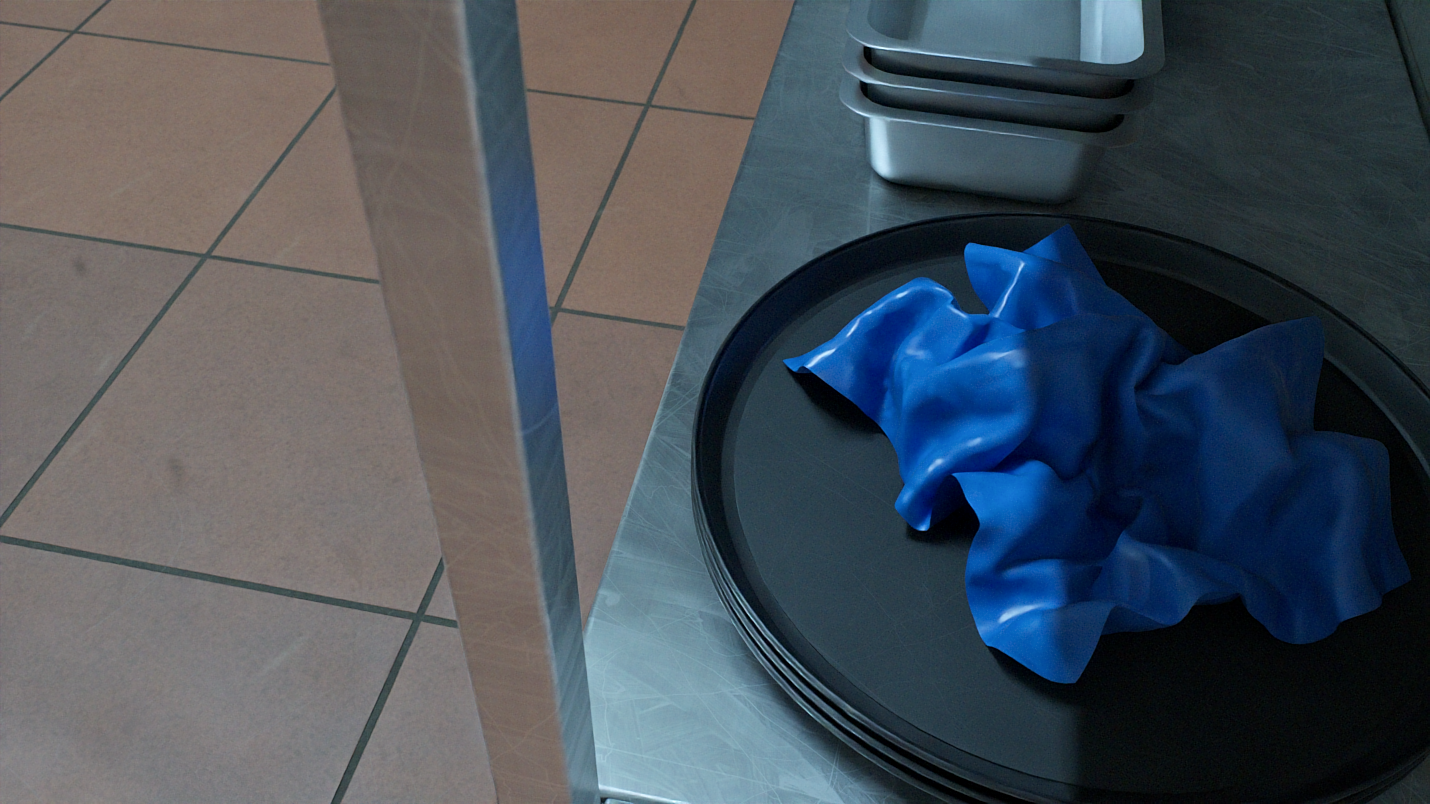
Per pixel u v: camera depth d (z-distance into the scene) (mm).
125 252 1053
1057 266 614
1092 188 797
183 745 741
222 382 949
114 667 776
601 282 1034
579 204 1107
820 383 635
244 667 778
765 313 654
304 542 845
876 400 608
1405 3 948
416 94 247
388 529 854
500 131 263
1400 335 705
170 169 1135
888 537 567
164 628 797
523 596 363
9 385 944
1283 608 535
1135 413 538
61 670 774
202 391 942
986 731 500
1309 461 518
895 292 593
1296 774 490
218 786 723
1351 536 514
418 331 295
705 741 525
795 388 632
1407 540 570
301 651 786
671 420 653
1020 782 487
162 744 741
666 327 998
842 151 822
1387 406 627
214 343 978
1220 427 521
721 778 514
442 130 252
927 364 564
